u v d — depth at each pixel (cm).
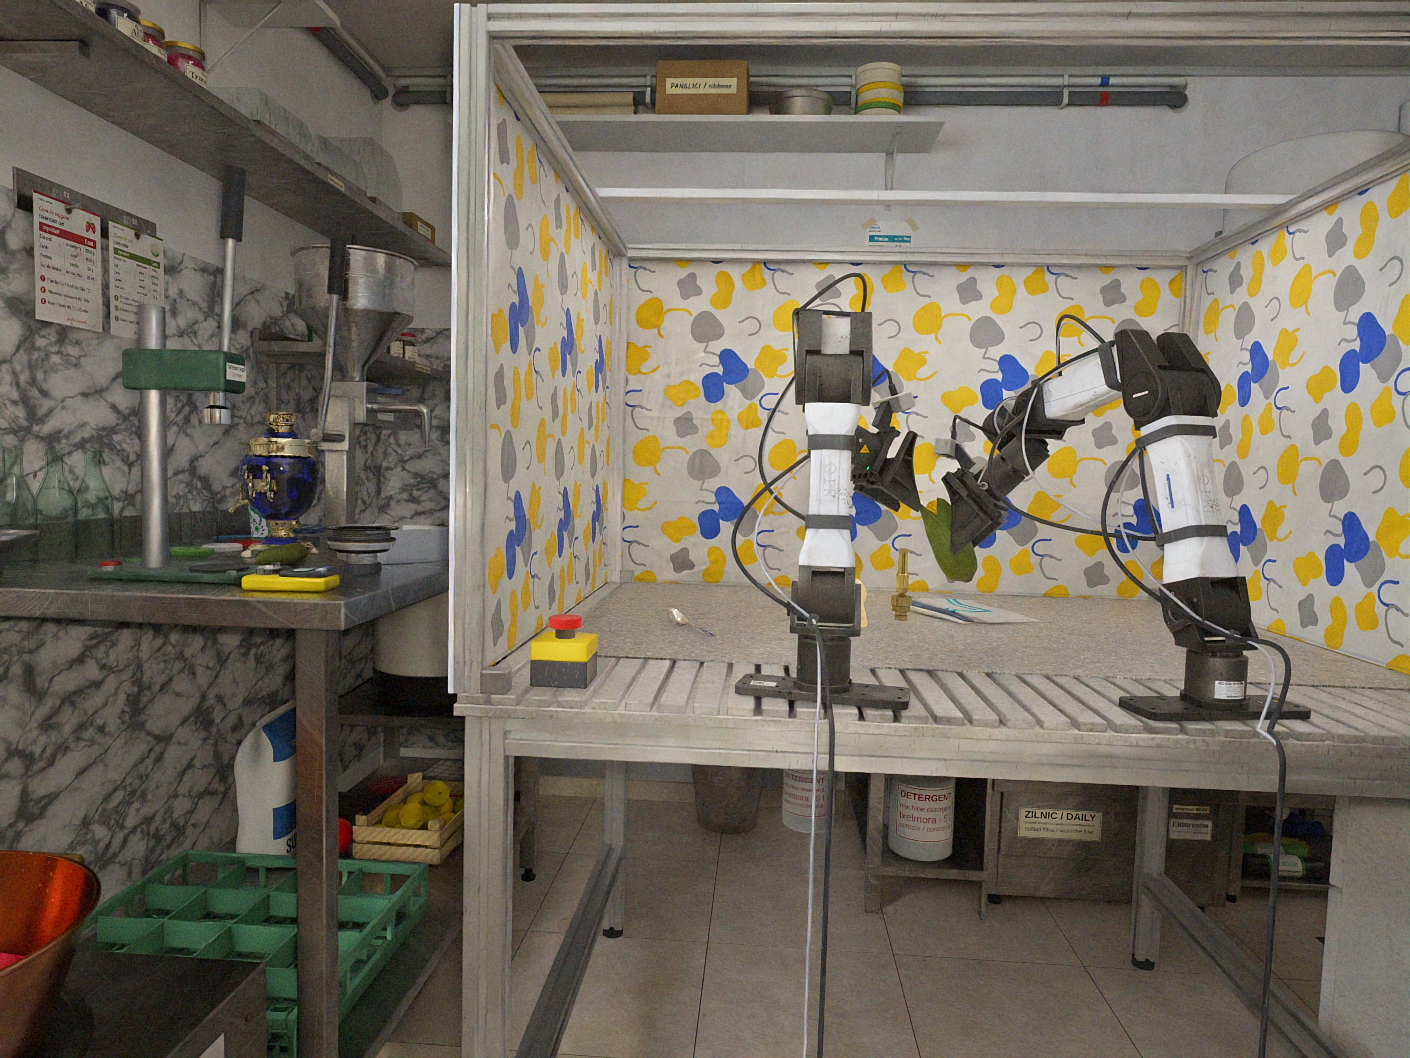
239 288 209.1
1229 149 265.5
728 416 201.3
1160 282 193.7
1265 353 165.4
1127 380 110.3
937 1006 182.6
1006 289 195.7
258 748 190.9
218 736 206.6
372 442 282.1
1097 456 196.9
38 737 154.9
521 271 123.8
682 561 204.1
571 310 156.6
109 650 171.1
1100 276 194.4
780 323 199.2
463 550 100.2
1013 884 223.1
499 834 103.1
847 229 274.6
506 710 101.1
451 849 201.1
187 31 188.0
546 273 137.9
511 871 107.5
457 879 189.2
